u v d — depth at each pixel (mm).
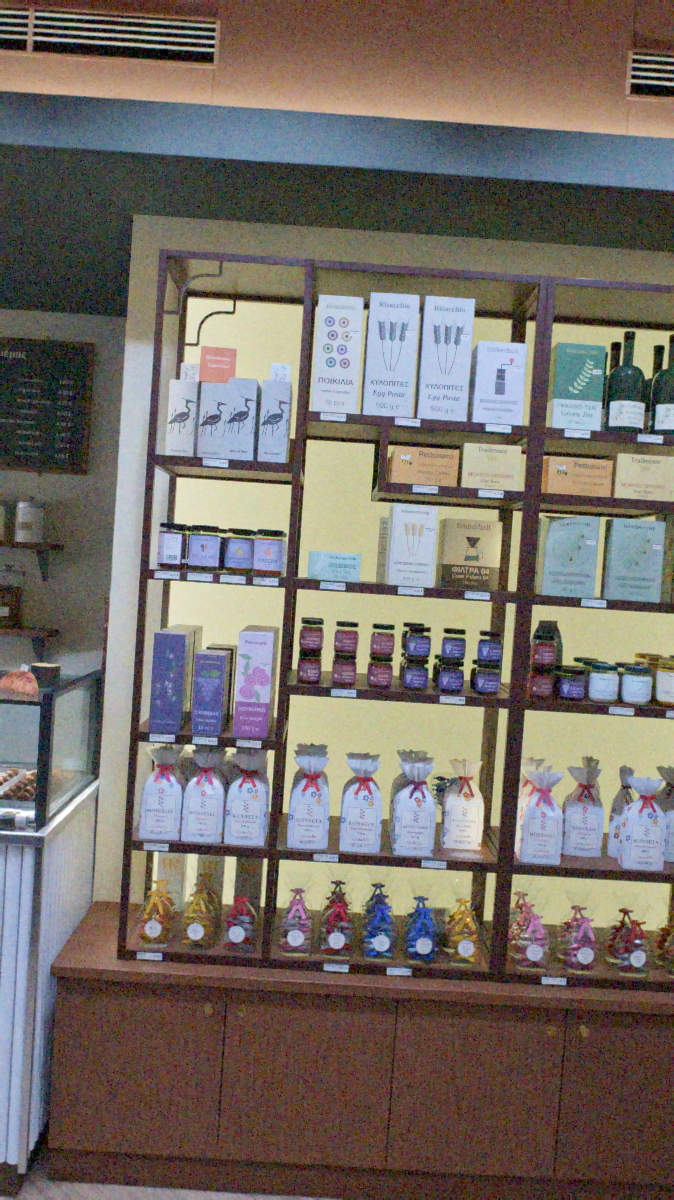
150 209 2554
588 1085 2257
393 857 2280
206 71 2266
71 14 2271
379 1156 2258
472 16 2268
